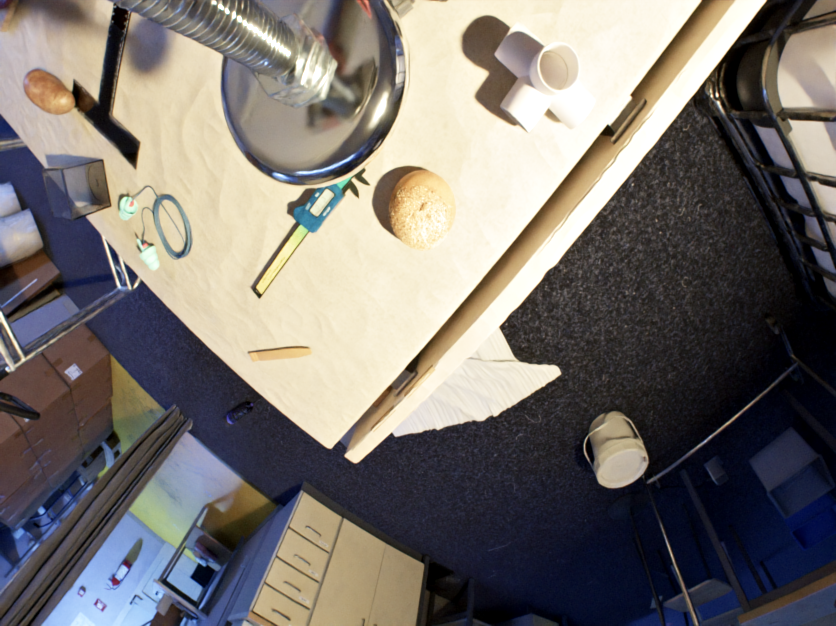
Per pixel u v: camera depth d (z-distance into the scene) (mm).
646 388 1286
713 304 1065
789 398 1060
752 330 1057
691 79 242
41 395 1556
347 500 2071
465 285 375
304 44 63
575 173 369
